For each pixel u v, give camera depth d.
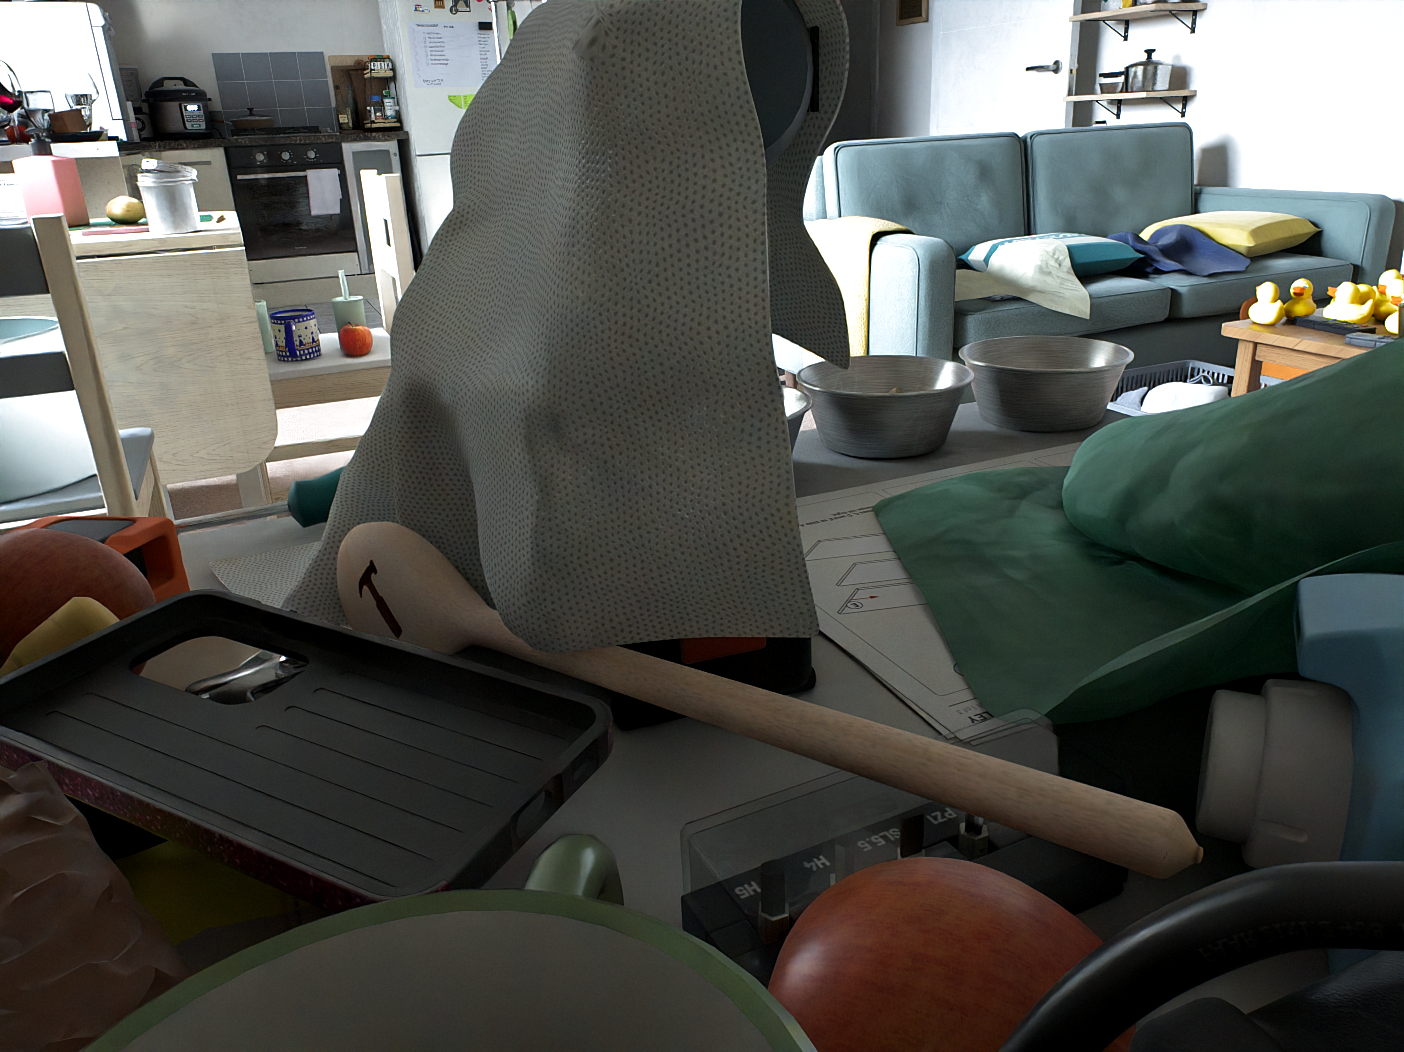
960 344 2.687
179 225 1.823
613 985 0.121
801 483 0.540
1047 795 0.207
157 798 0.224
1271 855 0.229
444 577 0.340
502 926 0.123
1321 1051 0.090
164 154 5.563
